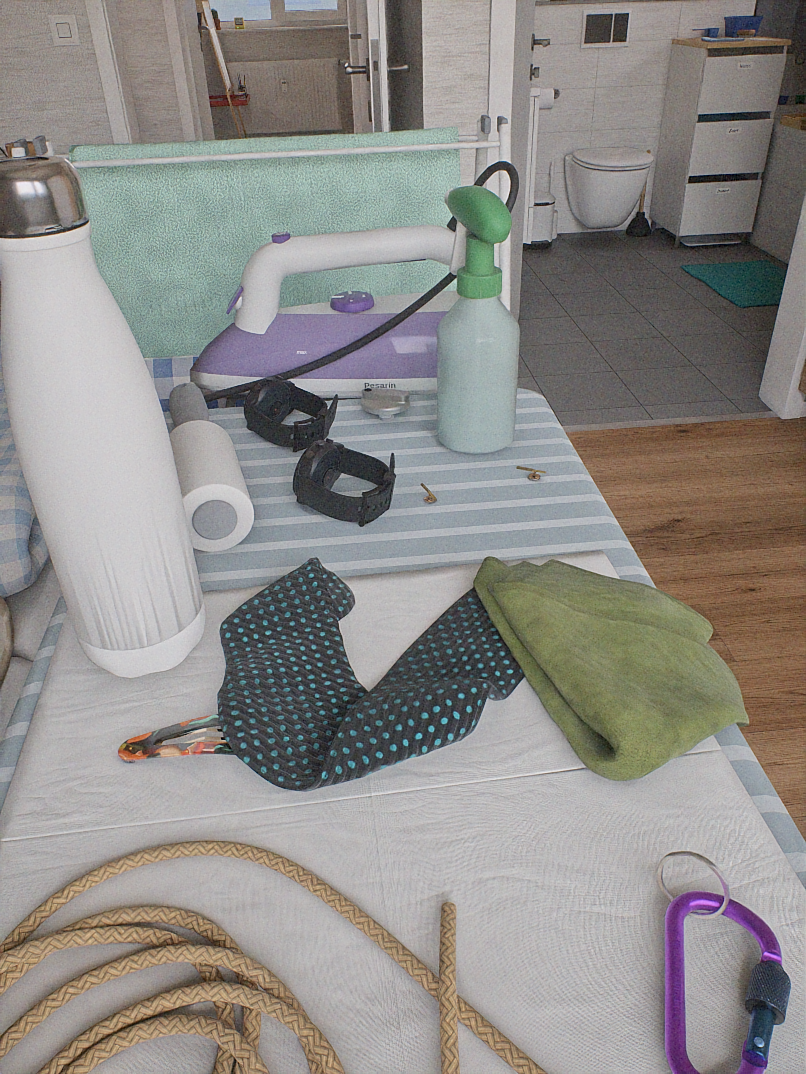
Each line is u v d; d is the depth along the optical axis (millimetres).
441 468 637
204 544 546
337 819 369
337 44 7011
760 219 4214
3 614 1015
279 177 1000
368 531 566
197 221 1021
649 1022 293
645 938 319
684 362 3029
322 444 574
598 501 591
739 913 315
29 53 2745
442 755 398
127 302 1063
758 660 1707
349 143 1000
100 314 352
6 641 1017
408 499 600
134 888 343
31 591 1154
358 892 339
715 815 364
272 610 475
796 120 3801
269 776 382
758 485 2288
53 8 2684
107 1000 305
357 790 382
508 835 360
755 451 2451
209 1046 291
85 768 397
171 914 327
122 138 2901
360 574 525
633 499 2247
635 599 470
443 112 2053
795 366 2522
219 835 364
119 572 400
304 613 474
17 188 315
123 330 365
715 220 4216
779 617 1818
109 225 1008
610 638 439
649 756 373
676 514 2178
